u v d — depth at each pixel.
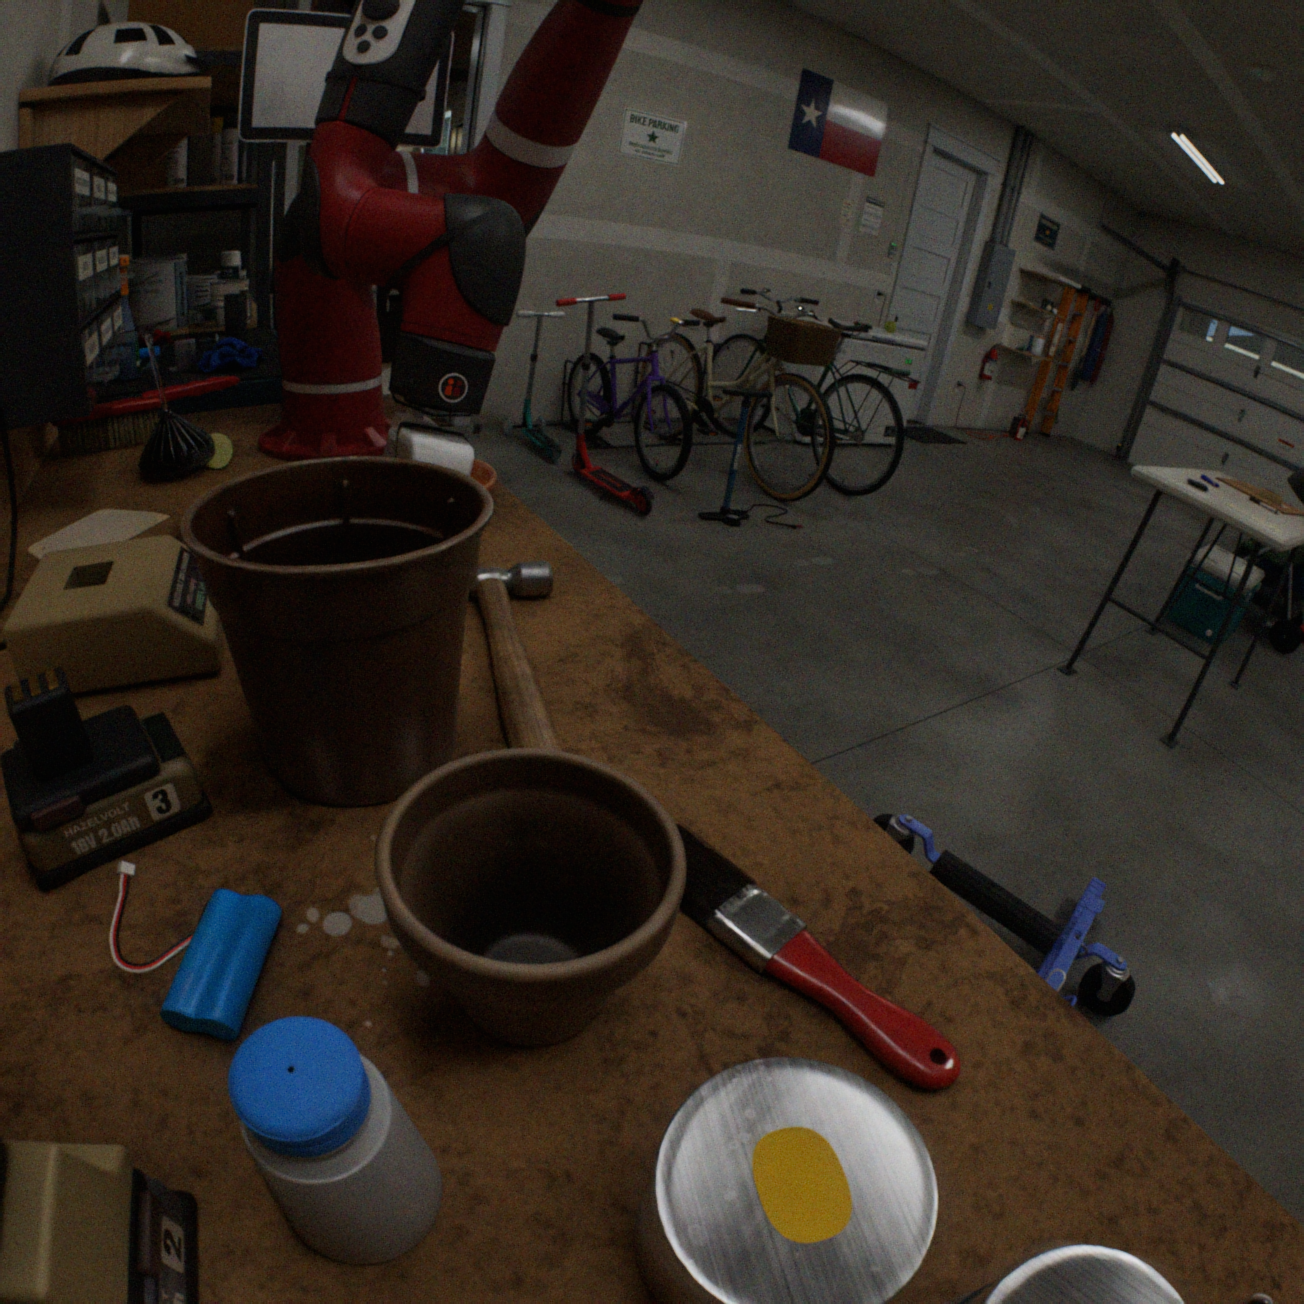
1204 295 6.257
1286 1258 0.202
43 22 0.620
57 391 0.532
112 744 0.317
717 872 0.372
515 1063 0.279
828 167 4.392
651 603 2.555
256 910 0.295
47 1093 0.209
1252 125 2.895
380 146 0.490
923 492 4.382
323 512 0.412
